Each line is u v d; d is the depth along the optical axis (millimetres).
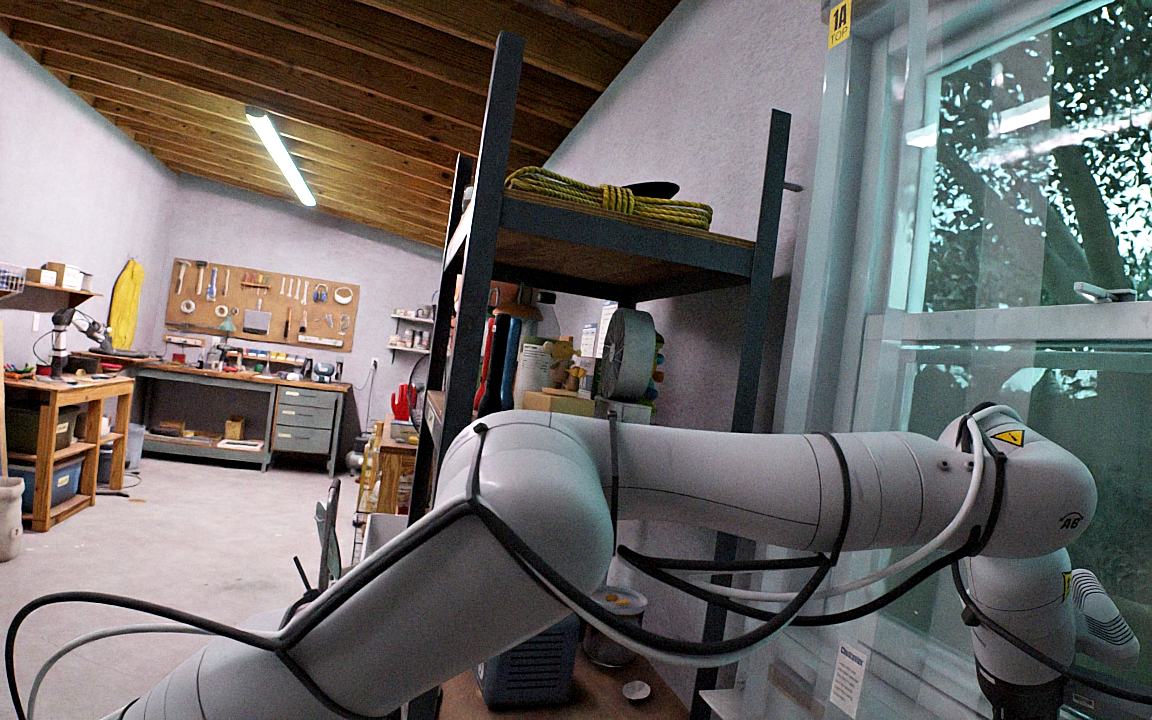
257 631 300
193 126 4273
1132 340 528
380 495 2951
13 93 3075
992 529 340
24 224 3473
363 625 290
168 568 3199
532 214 840
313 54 2658
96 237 4479
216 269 6115
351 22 2325
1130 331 525
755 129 1154
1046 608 384
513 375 974
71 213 4040
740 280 1026
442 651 295
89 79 3709
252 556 3619
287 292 6324
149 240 5529
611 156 2030
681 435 365
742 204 1166
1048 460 337
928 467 343
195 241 6070
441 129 3225
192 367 5597
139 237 5292
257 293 6239
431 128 3210
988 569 403
